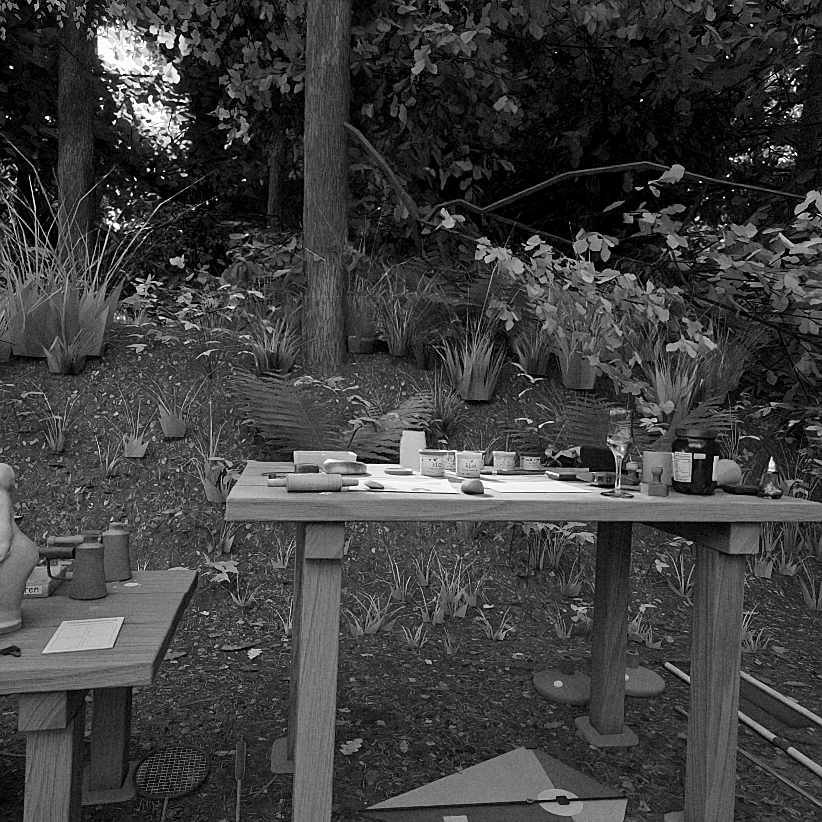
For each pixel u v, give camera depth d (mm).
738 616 1293
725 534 1257
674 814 1384
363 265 3304
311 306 3457
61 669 969
